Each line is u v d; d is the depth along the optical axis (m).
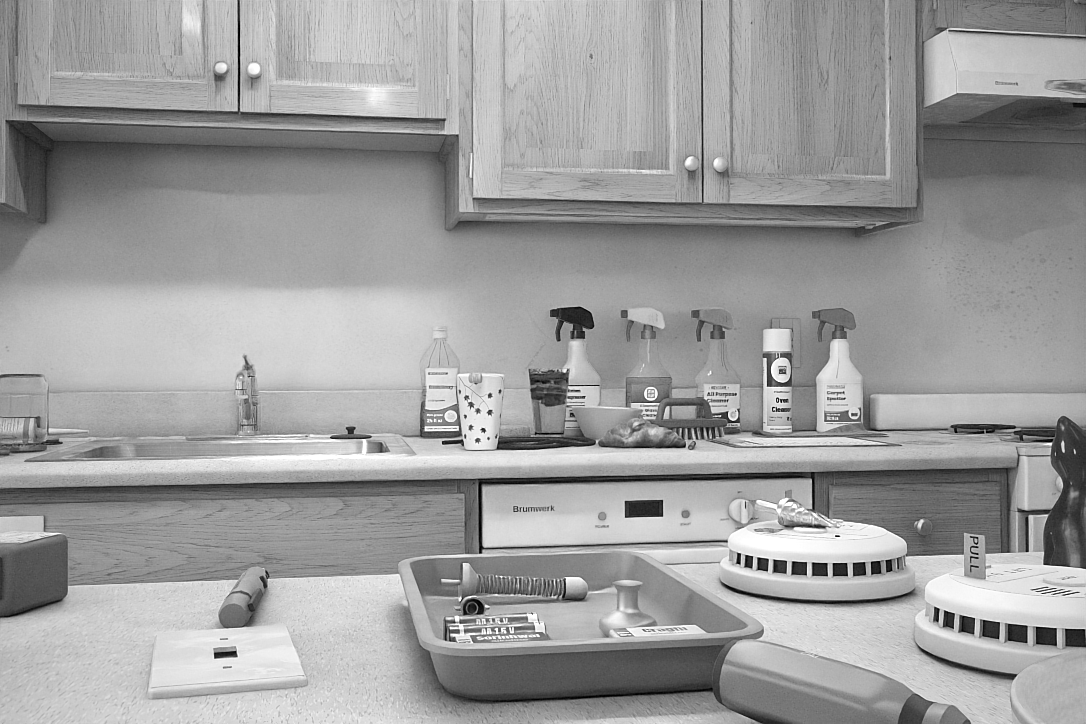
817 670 0.443
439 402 2.473
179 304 2.483
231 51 2.192
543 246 2.625
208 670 0.542
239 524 1.892
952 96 2.490
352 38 2.233
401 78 2.255
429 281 2.578
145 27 2.166
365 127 2.255
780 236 2.725
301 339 2.528
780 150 2.385
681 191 2.346
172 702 0.507
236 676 0.531
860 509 2.082
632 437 2.129
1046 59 2.382
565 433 2.497
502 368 2.605
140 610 0.703
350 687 0.530
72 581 1.846
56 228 2.441
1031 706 0.273
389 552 1.934
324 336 2.537
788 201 2.386
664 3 2.350
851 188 2.411
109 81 2.153
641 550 1.998
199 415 2.469
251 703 0.505
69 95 2.140
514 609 0.682
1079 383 2.859
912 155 2.435
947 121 2.742
